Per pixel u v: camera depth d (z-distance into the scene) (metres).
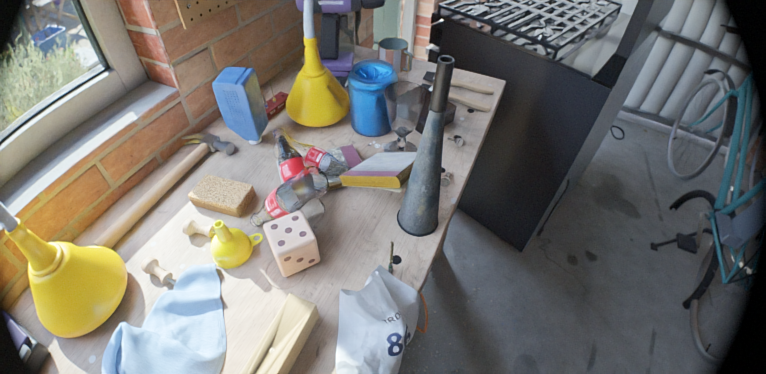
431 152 0.487
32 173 0.541
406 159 0.650
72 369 0.429
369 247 0.588
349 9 0.794
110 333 0.473
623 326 1.332
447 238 1.648
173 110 0.721
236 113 0.688
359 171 0.601
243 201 0.628
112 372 0.401
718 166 2.023
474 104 0.869
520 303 1.420
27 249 0.385
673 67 2.039
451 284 1.483
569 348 1.282
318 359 0.463
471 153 0.757
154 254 0.572
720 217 1.112
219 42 0.773
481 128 0.820
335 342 0.479
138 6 0.596
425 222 0.584
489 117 0.851
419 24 2.280
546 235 1.660
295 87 0.778
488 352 1.283
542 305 1.411
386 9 2.218
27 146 0.547
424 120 0.770
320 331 0.490
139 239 0.593
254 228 0.614
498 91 0.935
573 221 1.719
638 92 2.260
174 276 0.545
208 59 0.761
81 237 0.591
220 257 0.543
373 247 0.589
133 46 0.687
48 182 0.526
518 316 1.381
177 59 0.691
